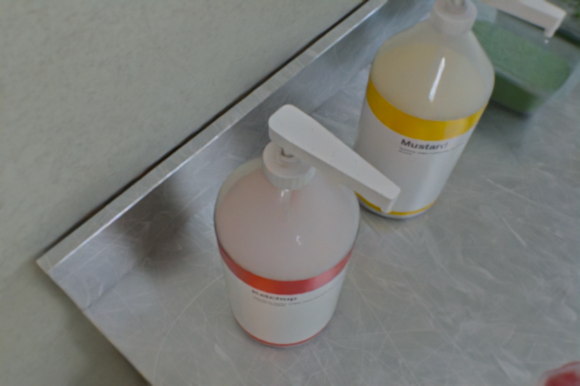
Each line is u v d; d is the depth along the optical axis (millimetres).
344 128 668
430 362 509
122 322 527
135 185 497
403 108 447
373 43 699
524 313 537
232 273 397
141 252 552
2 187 403
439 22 410
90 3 365
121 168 503
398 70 442
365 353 513
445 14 407
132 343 515
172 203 541
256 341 518
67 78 389
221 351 512
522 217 600
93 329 653
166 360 507
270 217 344
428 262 567
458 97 433
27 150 400
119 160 494
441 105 434
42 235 473
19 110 373
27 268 484
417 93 435
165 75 472
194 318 530
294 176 322
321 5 611
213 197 605
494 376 503
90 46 387
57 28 357
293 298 393
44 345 587
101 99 428
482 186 622
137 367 503
